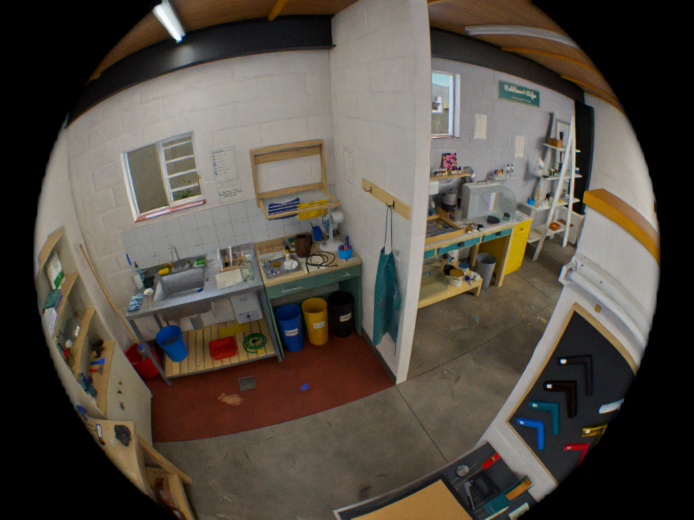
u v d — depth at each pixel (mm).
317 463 1804
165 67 1593
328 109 2378
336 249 2603
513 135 3266
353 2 1479
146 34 1047
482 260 3533
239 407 2222
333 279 2425
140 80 1505
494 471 919
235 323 2917
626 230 447
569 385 625
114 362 1661
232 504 1407
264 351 2596
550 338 750
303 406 2261
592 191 550
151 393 2218
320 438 1997
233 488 1543
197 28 1459
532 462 789
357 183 2245
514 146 3354
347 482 1660
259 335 2757
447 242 2686
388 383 2440
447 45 2305
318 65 2154
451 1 1246
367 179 2064
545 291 3322
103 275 2185
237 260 2561
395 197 1747
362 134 1959
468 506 787
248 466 1740
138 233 2194
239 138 2223
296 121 2332
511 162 3461
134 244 2216
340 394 2364
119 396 1521
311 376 2538
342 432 2042
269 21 1727
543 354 782
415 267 1834
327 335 2886
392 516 806
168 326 2482
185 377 2452
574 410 594
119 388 1577
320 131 2452
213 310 2713
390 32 1291
